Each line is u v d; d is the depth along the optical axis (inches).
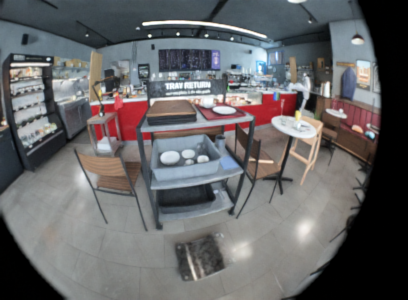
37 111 56.59
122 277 12.99
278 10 69.03
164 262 20.28
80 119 105.09
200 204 31.85
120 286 10.01
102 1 63.80
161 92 40.87
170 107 31.52
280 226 22.01
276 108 102.95
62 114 79.24
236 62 210.73
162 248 24.89
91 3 60.26
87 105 120.77
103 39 142.36
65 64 93.26
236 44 203.63
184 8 97.90
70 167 54.35
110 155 75.55
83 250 15.86
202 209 33.90
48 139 55.60
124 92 101.27
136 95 101.26
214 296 8.90
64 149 72.11
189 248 22.53
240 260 17.43
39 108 59.36
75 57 118.95
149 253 22.72
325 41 68.39
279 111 104.49
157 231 30.92
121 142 86.04
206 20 123.33
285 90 105.36
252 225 27.71
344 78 31.92
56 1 35.99
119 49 181.60
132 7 85.41
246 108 97.33
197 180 29.40
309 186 29.50
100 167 24.77
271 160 36.06
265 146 75.12
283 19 79.70
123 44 180.85
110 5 72.85
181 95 41.89
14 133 24.64
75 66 111.08
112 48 179.23
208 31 158.88
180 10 101.60
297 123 31.55
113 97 94.50
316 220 13.44
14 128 24.29
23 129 37.86
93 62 77.37
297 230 16.30
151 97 40.78
